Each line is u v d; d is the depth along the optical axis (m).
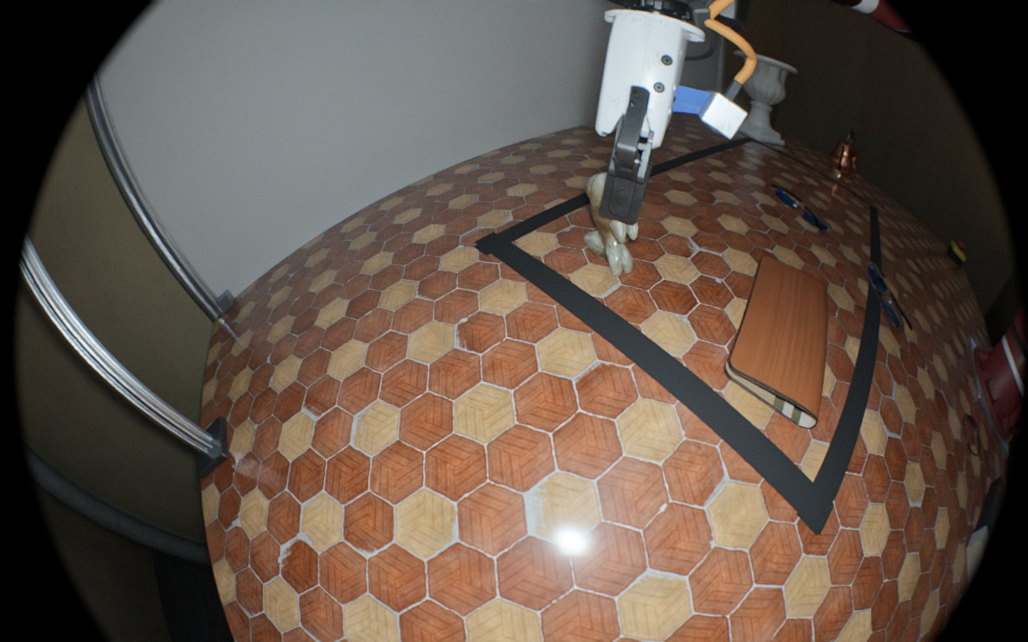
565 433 0.216
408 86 0.412
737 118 0.127
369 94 0.383
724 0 0.067
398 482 0.208
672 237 0.337
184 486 0.537
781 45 1.081
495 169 0.530
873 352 0.195
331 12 0.225
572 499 0.187
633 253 0.325
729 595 0.126
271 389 0.280
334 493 0.205
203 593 0.658
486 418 0.232
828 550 0.116
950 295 0.192
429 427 0.233
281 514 0.193
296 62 0.260
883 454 0.136
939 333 0.168
